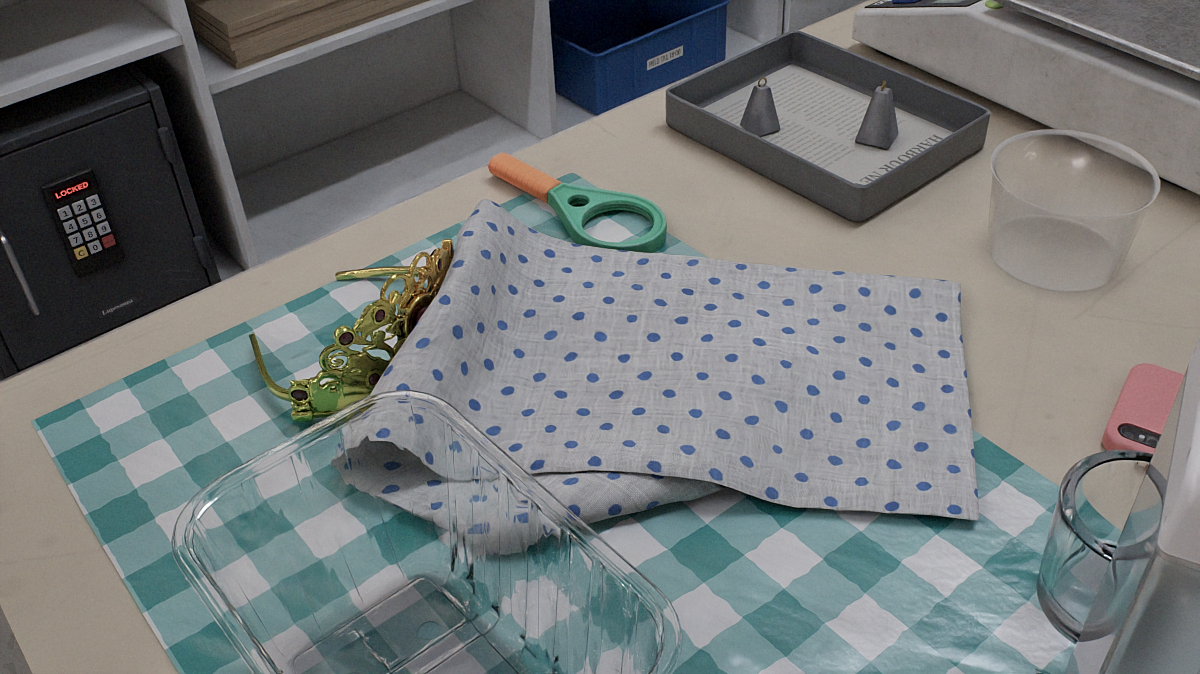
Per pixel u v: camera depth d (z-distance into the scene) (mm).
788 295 673
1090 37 763
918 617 509
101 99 1776
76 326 1916
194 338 686
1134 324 659
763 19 2713
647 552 541
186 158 2106
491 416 602
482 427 596
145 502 583
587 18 2722
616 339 640
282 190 2328
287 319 695
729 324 643
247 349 674
